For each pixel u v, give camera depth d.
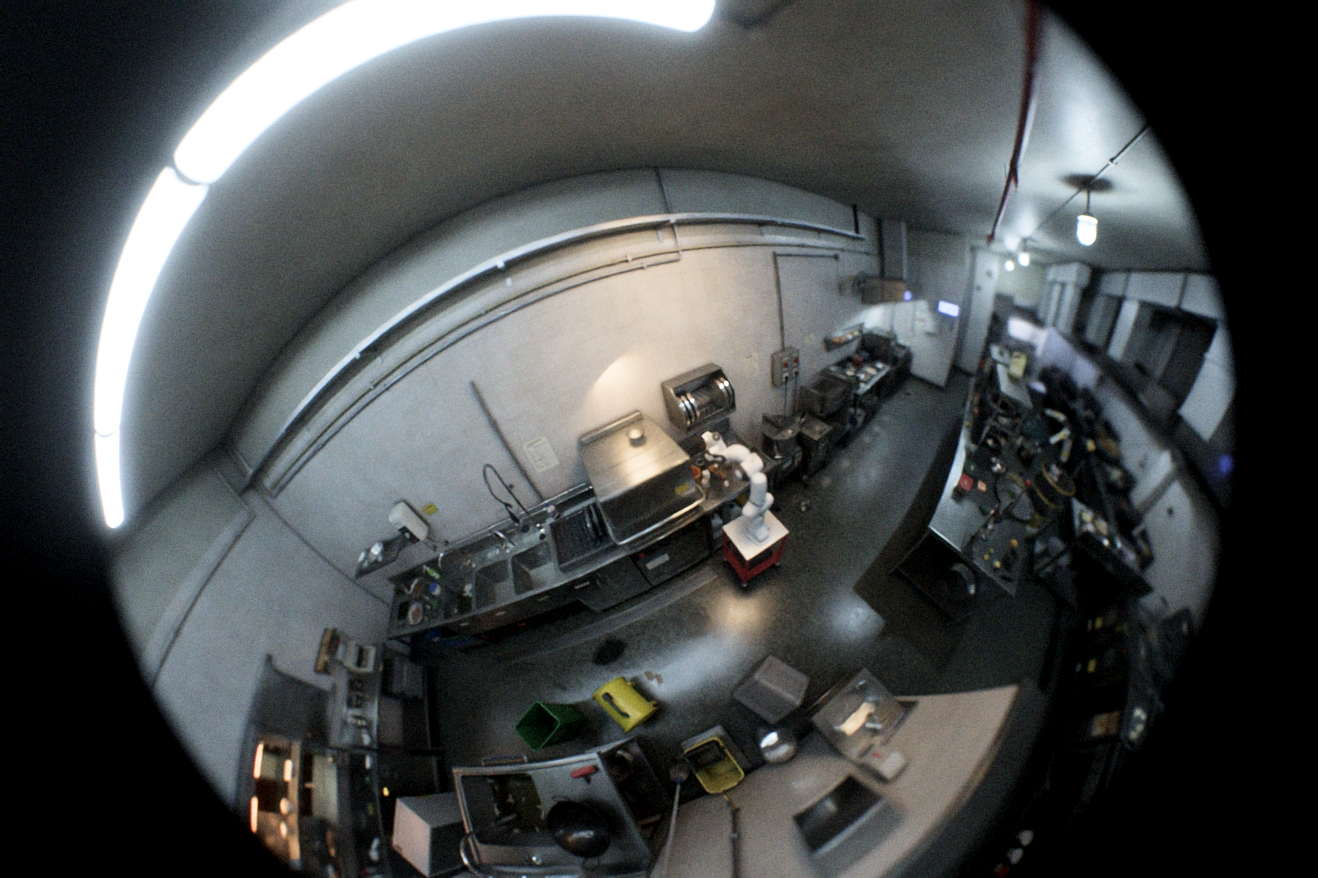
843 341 2.787
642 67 0.262
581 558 1.731
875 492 2.428
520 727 0.859
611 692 1.214
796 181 1.522
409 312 0.872
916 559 1.437
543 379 1.692
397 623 1.168
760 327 2.353
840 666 1.166
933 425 2.833
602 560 1.772
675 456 1.670
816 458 2.722
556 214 1.177
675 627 1.924
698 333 2.088
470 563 1.805
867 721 0.440
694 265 1.778
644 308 1.790
